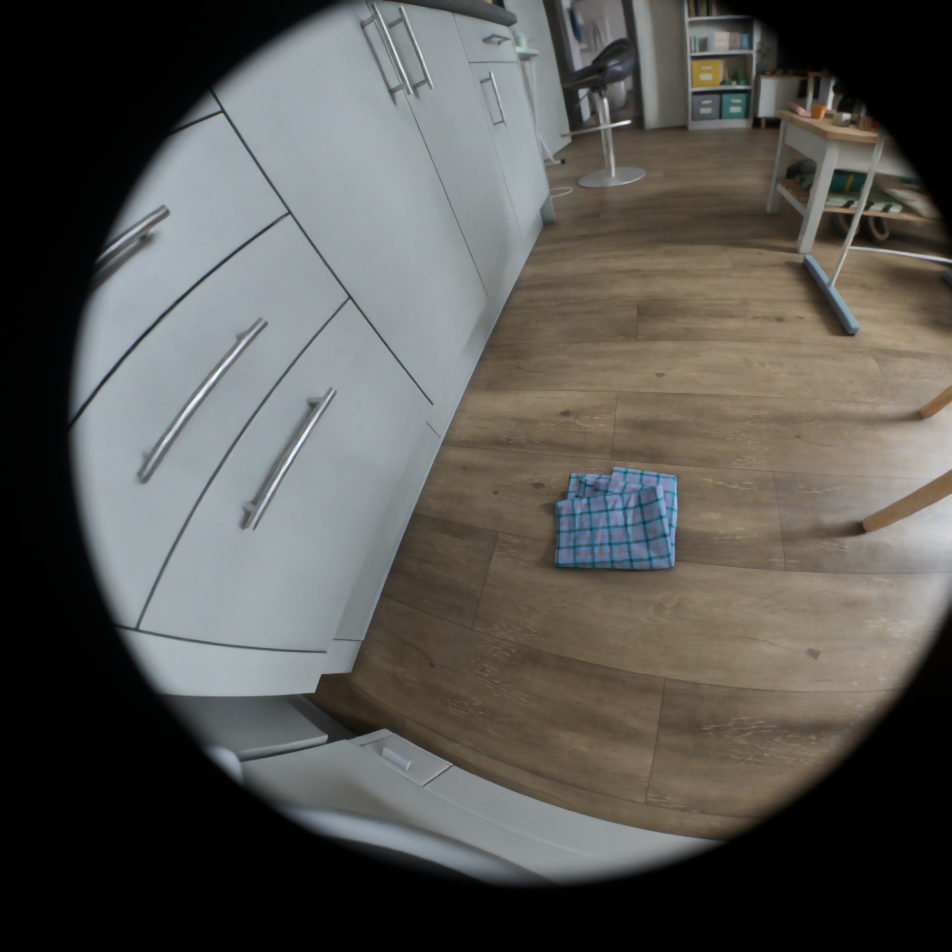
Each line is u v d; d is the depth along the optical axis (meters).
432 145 0.559
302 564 0.375
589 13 3.465
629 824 0.285
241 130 0.235
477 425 0.798
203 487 0.260
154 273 0.197
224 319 0.271
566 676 0.436
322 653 0.390
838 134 0.545
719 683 0.371
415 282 0.572
